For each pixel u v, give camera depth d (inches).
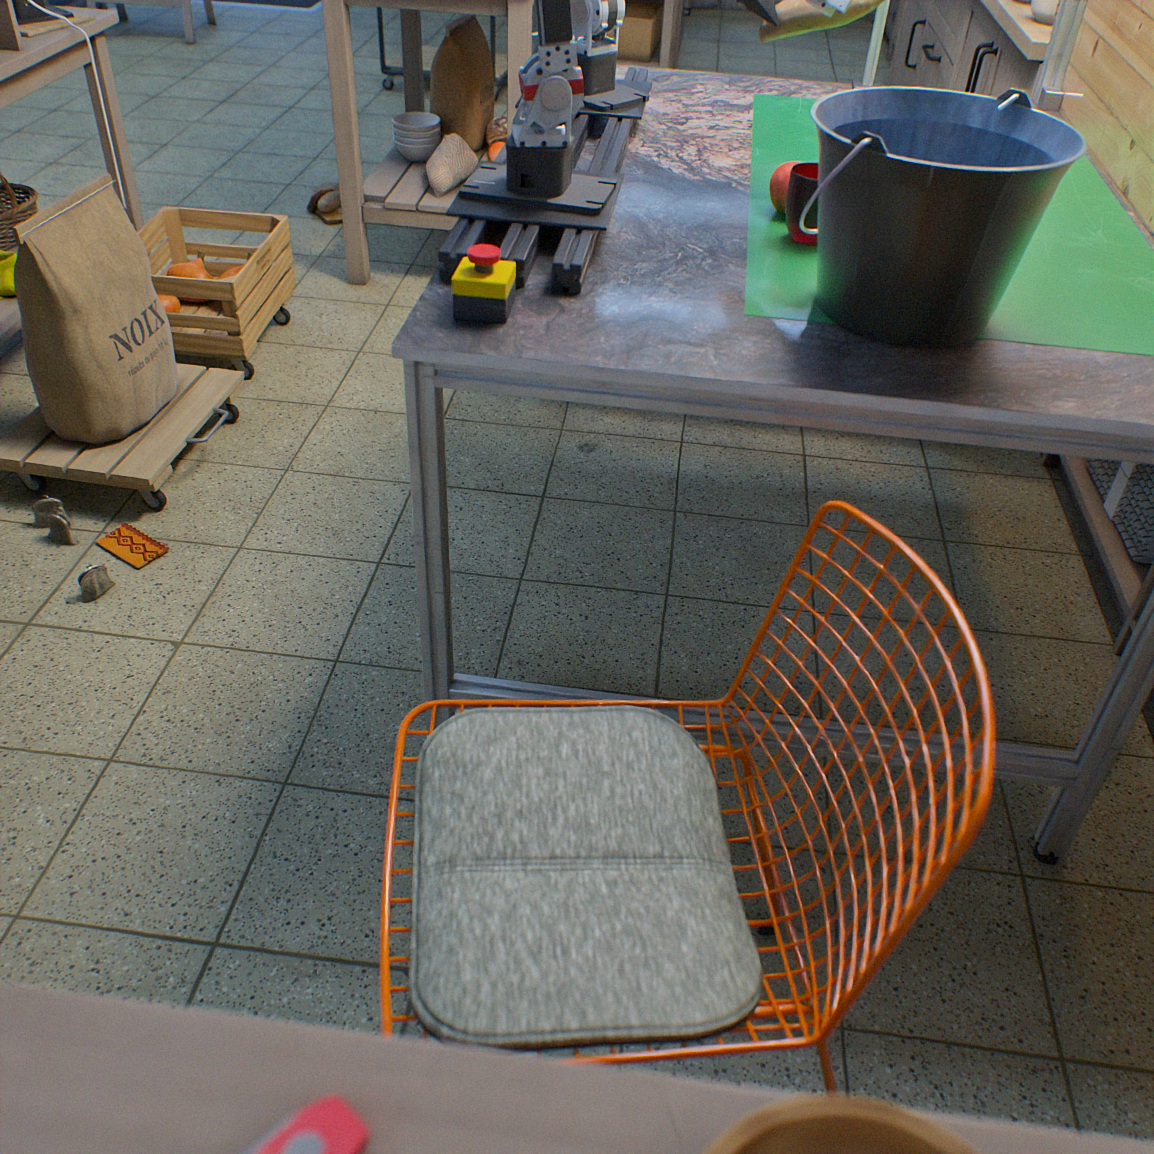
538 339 52.78
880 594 89.08
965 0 122.26
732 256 61.88
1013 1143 20.89
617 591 87.85
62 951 60.95
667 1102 21.21
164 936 61.97
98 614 82.89
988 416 49.82
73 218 86.09
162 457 91.83
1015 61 99.49
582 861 45.27
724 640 83.82
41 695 76.08
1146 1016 60.86
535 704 51.19
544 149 60.23
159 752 72.54
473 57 132.71
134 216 117.49
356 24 231.62
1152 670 58.09
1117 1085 57.68
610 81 78.64
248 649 80.64
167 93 187.21
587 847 45.70
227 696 76.82
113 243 88.86
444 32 229.66
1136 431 49.30
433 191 127.63
